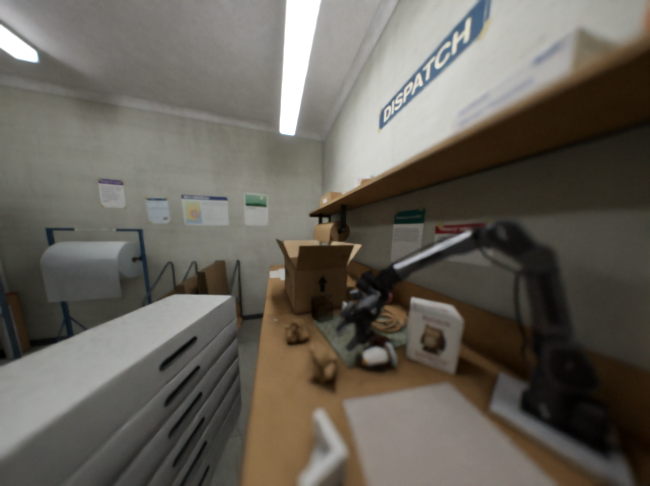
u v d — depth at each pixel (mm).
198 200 2003
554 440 303
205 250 2099
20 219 1623
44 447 331
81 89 1583
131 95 1655
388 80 1006
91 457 401
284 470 272
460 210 633
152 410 541
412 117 840
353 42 1166
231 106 1783
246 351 1732
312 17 663
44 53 1269
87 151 1688
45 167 1622
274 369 470
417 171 540
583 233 382
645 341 320
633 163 327
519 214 481
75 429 372
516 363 473
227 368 967
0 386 411
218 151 1996
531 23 451
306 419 346
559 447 294
